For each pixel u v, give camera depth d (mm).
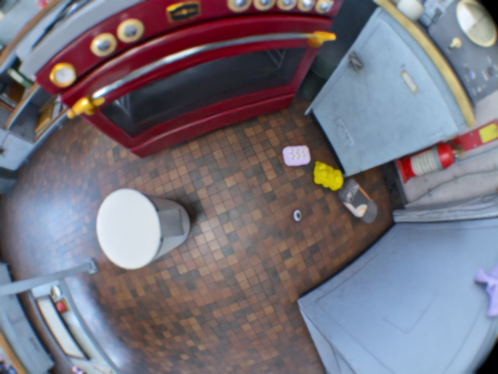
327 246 904
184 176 934
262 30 355
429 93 258
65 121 962
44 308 431
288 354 766
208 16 272
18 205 794
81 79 263
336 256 895
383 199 970
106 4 134
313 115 999
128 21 199
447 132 244
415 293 329
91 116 384
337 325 464
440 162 450
